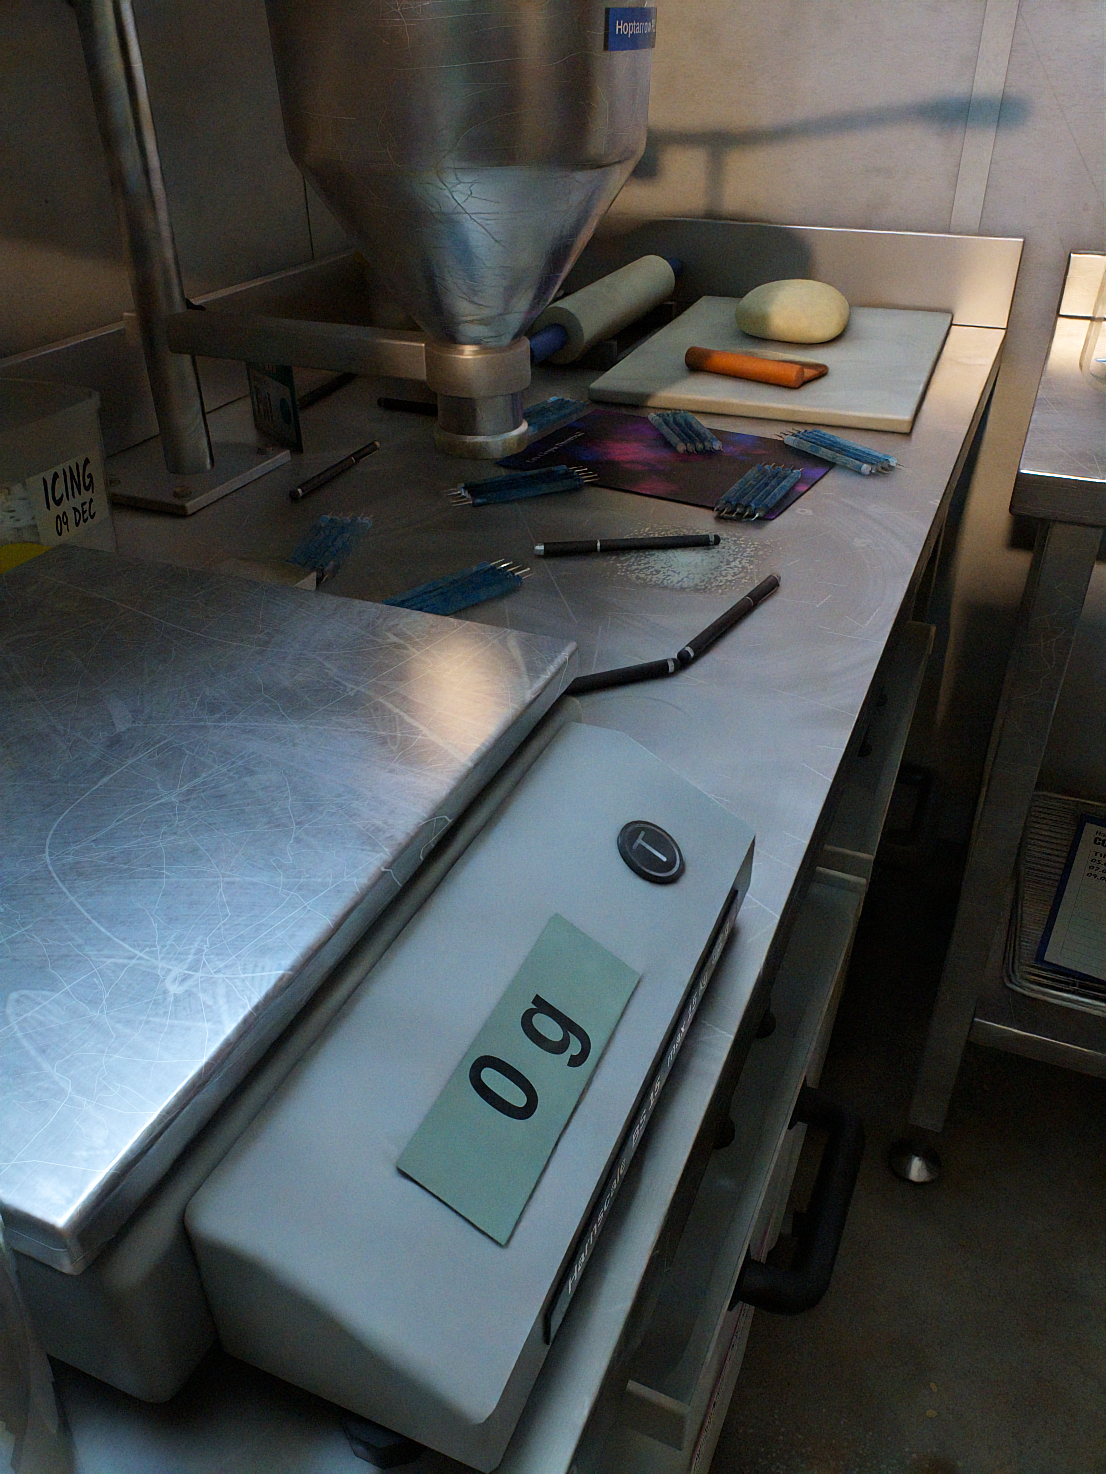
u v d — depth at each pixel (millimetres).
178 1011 311
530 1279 304
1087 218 1285
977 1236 1327
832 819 609
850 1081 1519
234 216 1100
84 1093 288
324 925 340
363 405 1117
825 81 1317
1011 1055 1555
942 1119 1327
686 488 915
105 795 397
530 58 602
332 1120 309
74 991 318
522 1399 302
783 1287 656
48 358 910
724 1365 804
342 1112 312
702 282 1470
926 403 1110
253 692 456
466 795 411
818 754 592
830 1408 1165
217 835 377
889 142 1323
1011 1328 1235
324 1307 278
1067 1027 1226
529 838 414
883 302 1398
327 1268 282
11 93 850
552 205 663
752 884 505
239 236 1113
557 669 474
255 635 497
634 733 611
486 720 437
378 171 635
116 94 778
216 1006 312
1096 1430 1146
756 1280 660
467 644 489
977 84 1260
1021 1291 1270
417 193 641
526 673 467
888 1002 1638
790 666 671
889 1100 1492
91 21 756
